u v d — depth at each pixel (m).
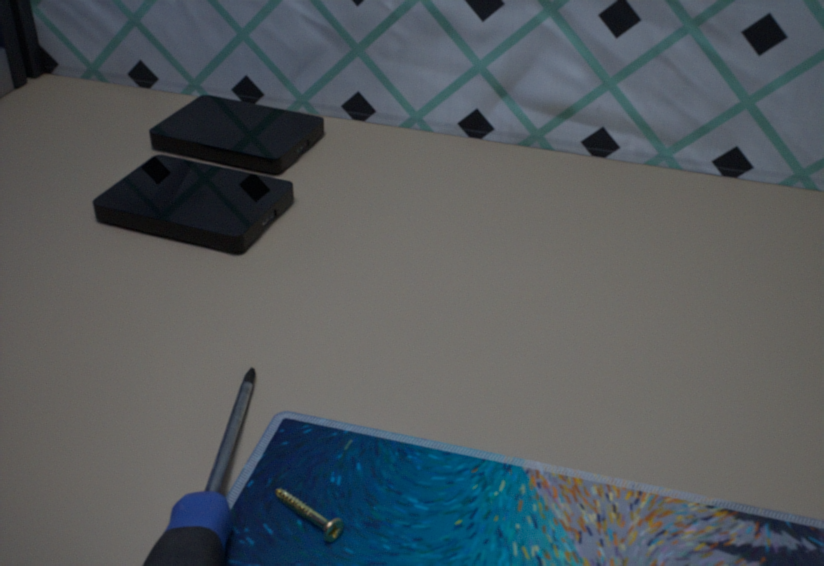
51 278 0.560
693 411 0.477
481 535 0.406
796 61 0.628
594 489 0.429
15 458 0.439
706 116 0.666
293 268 0.575
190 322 0.528
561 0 0.651
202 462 0.440
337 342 0.516
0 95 0.766
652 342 0.523
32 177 0.661
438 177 0.675
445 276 0.571
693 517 0.417
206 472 0.435
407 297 0.552
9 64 0.770
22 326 0.521
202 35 0.748
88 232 0.603
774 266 0.589
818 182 0.669
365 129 0.737
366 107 0.741
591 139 0.701
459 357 0.508
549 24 0.662
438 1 0.676
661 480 0.437
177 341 0.513
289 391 0.482
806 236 0.620
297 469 0.435
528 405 0.478
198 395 0.478
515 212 0.636
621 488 0.430
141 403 0.472
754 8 0.617
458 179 0.673
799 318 0.544
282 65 0.742
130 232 0.604
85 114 0.747
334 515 0.413
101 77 0.799
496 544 0.402
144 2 0.747
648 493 0.428
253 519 0.410
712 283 0.572
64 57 0.799
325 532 0.395
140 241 0.596
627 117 0.683
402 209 0.636
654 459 0.448
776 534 0.410
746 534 0.410
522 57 0.681
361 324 0.530
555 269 0.580
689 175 0.686
